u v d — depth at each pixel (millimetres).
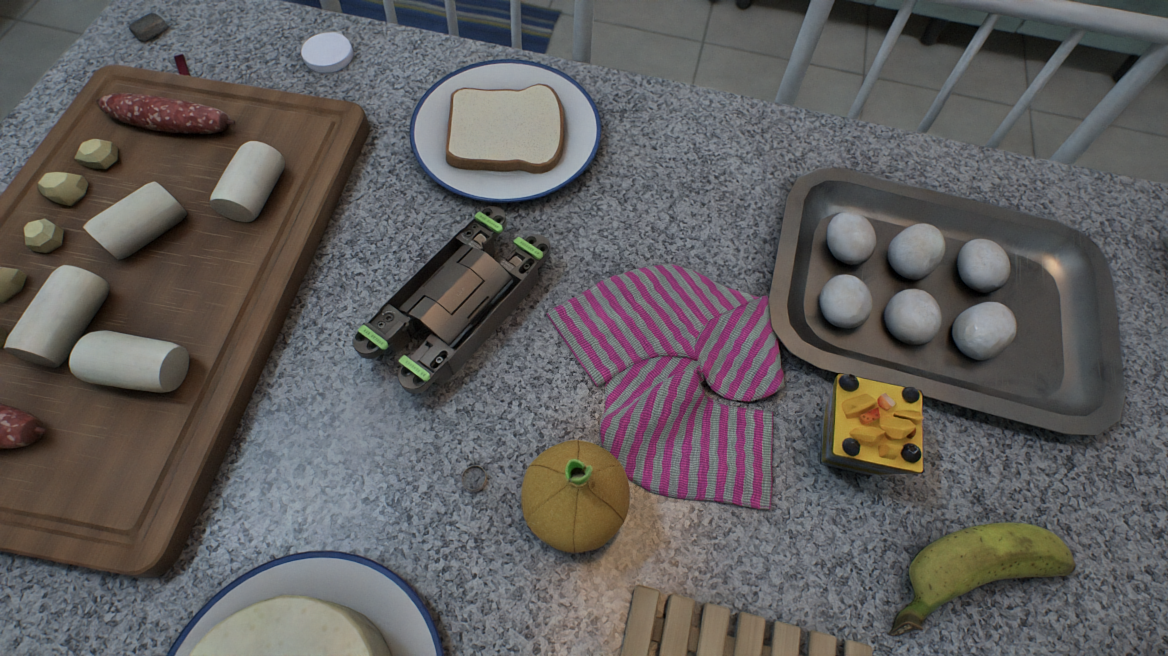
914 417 477
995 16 635
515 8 751
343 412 535
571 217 635
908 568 496
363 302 583
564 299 593
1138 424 558
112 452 488
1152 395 572
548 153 646
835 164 680
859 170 678
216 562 478
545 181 638
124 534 464
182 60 707
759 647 454
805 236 628
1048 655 472
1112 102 677
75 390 509
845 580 490
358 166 653
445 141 662
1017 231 630
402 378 517
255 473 509
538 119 667
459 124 660
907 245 594
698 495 511
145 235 555
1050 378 574
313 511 498
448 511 502
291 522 493
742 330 568
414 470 516
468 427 534
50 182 572
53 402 503
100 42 719
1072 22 619
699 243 627
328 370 551
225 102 653
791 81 737
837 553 499
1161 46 623
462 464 519
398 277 596
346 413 535
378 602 460
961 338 567
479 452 524
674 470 518
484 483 507
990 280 588
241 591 457
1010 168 688
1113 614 487
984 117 1771
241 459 514
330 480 509
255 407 534
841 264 621
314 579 465
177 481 480
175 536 468
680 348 566
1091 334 580
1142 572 502
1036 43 1921
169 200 560
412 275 598
